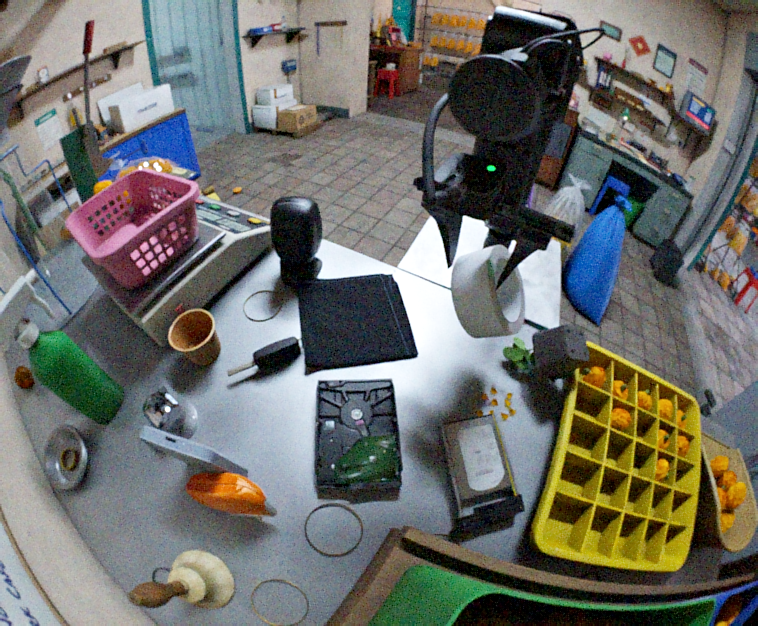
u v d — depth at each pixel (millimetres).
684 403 332
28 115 978
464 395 404
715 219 1504
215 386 397
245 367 399
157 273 385
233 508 241
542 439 356
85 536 211
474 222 740
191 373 407
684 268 2031
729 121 864
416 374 425
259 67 2824
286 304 499
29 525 128
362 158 2731
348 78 3207
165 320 398
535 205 2365
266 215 2067
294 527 285
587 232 1479
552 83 174
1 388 278
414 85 4999
